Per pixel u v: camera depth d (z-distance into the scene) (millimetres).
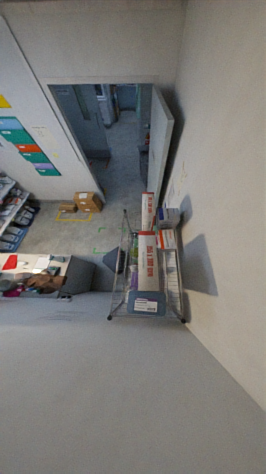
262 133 248
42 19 884
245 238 279
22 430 185
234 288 307
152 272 394
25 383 265
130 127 5168
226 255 341
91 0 810
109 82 1156
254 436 186
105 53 1011
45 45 984
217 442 178
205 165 483
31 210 2891
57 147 1761
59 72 1112
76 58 1038
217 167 401
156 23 886
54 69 1097
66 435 180
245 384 265
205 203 472
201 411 219
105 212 2918
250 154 274
